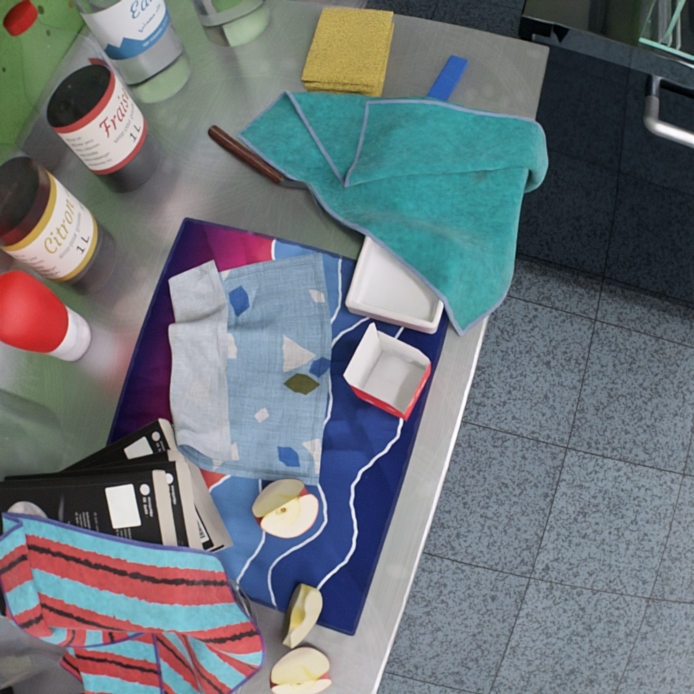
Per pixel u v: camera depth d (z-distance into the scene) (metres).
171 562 0.404
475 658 1.253
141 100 0.681
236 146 0.645
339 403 0.573
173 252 0.627
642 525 1.328
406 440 0.560
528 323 1.493
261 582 0.523
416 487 0.547
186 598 0.401
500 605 1.292
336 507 0.544
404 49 0.695
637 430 1.400
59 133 0.514
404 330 0.591
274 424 0.568
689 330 1.466
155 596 0.391
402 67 0.686
